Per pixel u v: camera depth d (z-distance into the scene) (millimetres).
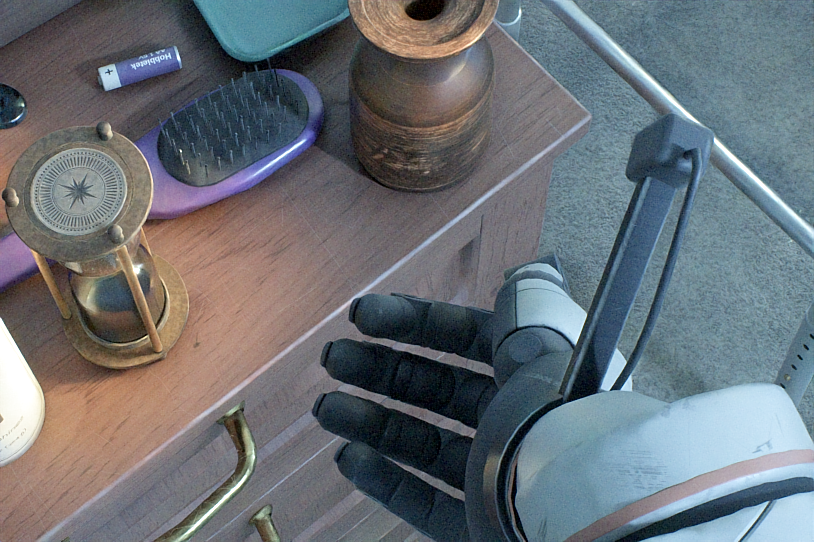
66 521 923
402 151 933
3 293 978
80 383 952
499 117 995
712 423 469
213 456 1051
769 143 1918
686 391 1813
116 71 1013
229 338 955
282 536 1297
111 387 950
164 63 1014
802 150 1911
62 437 941
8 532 922
